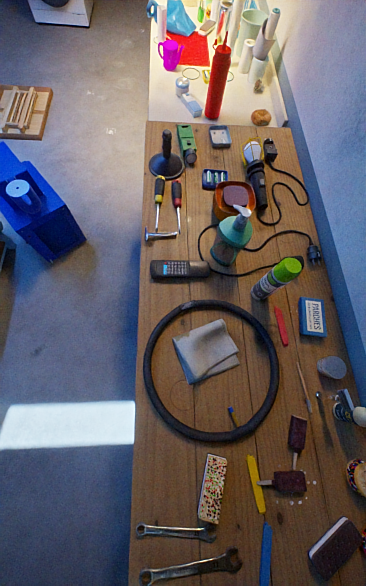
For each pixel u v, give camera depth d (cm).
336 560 45.7
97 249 167.2
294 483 49.9
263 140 87.3
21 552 110.9
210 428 54.0
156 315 62.1
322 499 50.8
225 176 79.7
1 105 206.0
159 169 76.4
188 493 49.6
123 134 207.0
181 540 46.9
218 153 83.5
